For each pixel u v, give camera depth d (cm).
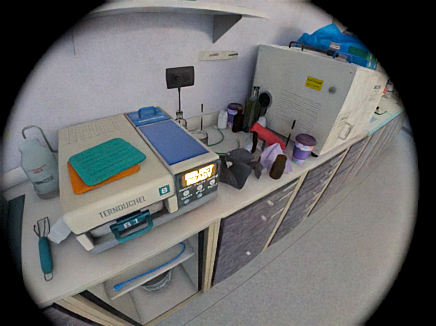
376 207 179.7
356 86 57.5
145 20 55.4
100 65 56.8
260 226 86.0
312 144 67.7
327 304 111.9
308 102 70.3
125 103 69.7
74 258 42.5
